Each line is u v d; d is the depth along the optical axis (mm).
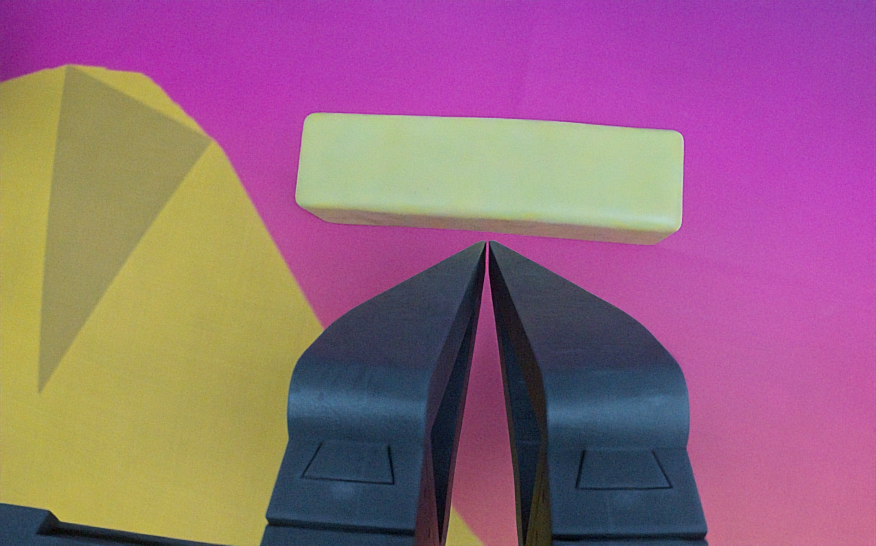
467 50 201
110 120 222
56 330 218
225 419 203
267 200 207
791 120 181
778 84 183
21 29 235
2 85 234
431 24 204
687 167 186
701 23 189
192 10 220
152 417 207
